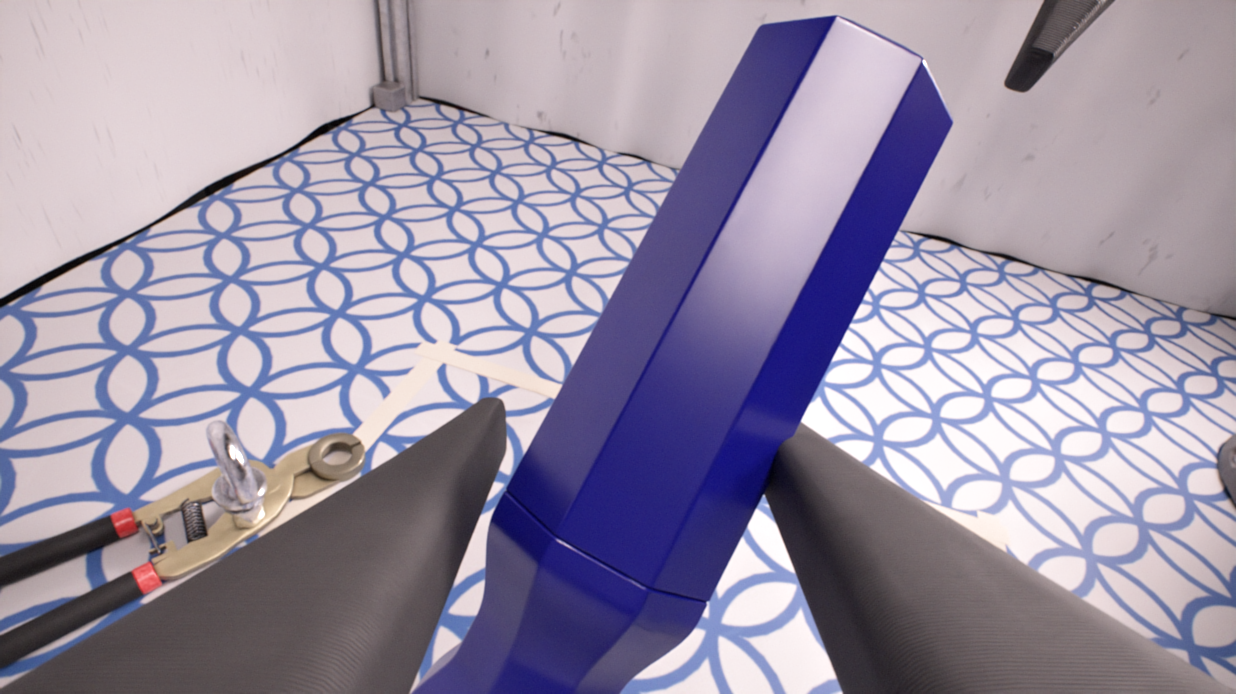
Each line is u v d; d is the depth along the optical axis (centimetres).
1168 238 72.0
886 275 70.2
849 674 5.5
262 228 59.2
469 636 8.4
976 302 68.8
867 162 7.9
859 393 54.7
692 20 71.7
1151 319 71.7
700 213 8.2
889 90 8.0
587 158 80.6
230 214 60.1
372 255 58.7
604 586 7.5
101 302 49.1
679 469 7.6
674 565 7.6
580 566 7.5
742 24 71.1
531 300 57.3
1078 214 72.8
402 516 6.3
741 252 7.8
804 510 7.0
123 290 50.4
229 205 61.2
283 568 5.4
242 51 61.6
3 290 47.9
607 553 7.5
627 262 64.3
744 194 7.9
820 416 51.8
